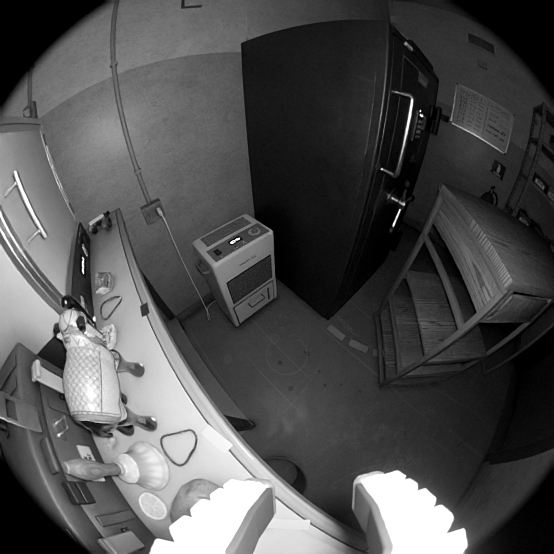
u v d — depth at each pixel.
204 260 0.914
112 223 0.564
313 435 0.891
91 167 0.465
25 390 0.085
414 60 0.293
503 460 0.323
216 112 0.689
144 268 0.919
